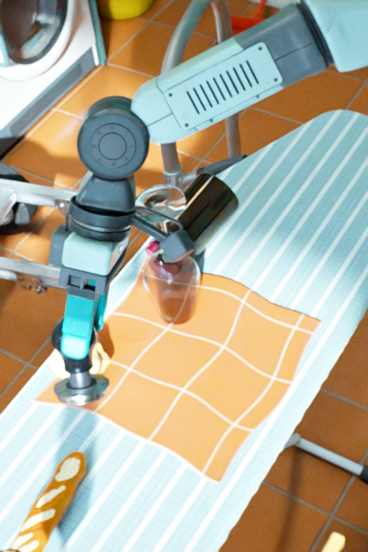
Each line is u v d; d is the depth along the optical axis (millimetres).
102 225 882
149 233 896
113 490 1161
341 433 2179
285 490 2094
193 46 3305
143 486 1161
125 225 893
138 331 1329
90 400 965
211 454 1181
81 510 1146
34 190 2458
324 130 1587
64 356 959
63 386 988
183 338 1313
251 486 1148
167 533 1113
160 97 837
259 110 3024
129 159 853
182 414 1227
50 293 2571
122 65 3269
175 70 858
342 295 1337
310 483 2099
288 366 1262
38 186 2463
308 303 1334
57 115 3111
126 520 1130
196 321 1332
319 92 3056
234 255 1411
